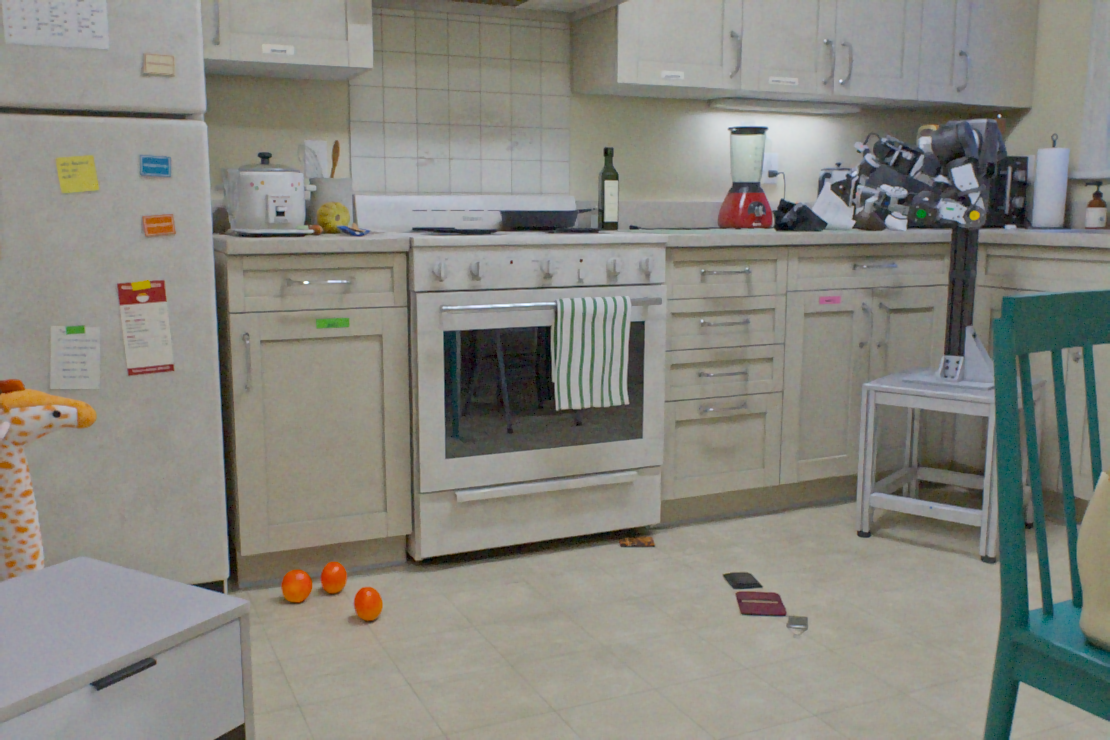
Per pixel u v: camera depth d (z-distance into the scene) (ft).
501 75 11.075
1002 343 4.360
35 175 7.224
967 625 8.136
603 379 9.369
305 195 10.422
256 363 8.485
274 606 8.499
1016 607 4.394
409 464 9.168
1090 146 12.244
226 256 8.282
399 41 10.570
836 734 6.449
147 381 7.729
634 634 7.954
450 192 11.032
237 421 8.489
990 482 9.445
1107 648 4.129
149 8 7.371
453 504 9.255
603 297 9.358
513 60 11.107
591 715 6.685
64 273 7.390
